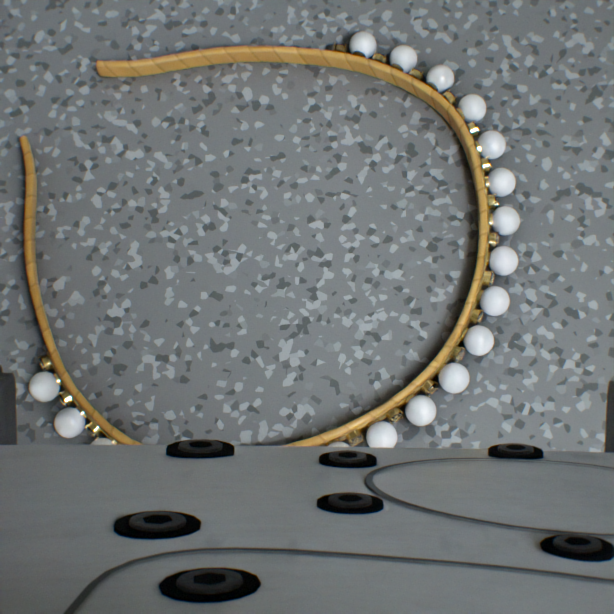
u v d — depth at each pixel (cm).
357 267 42.1
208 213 43.0
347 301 41.7
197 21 45.8
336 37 45.3
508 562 10.9
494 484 13.4
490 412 40.1
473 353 40.4
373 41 44.4
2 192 43.6
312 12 45.7
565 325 41.1
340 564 10.7
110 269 42.4
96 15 46.1
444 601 10.0
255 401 40.5
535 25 45.2
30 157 43.3
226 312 41.7
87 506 12.4
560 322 41.1
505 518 12.1
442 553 11.0
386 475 13.6
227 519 11.9
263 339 41.3
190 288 42.0
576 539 11.4
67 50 45.6
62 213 43.2
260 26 45.6
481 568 10.7
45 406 40.8
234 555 10.9
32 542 11.4
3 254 42.8
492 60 44.7
